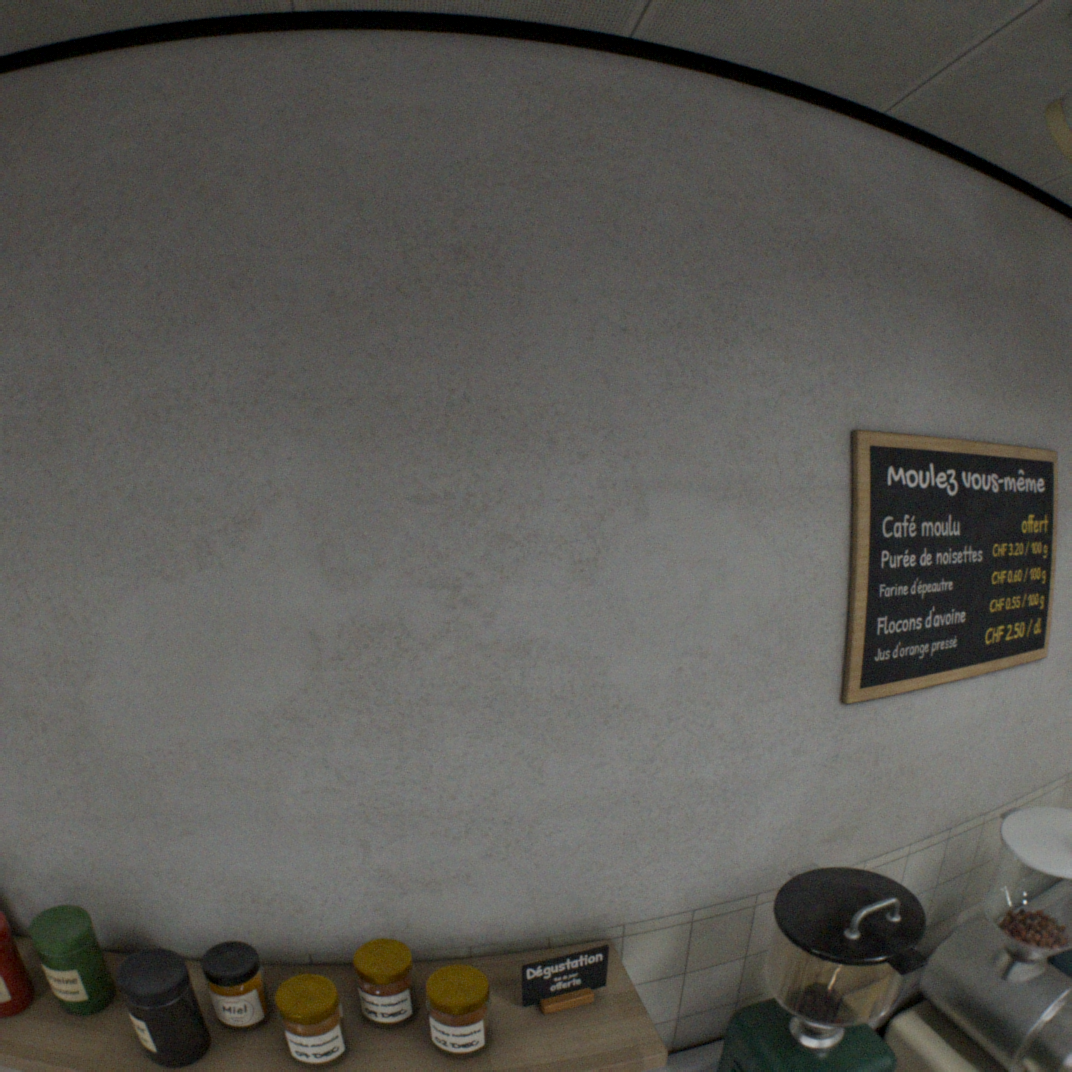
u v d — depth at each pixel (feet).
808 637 2.282
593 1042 1.582
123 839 1.791
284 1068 1.380
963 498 2.380
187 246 1.755
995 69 1.646
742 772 2.256
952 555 2.379
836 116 2.227
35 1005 1.336
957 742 2.525
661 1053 1.510
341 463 1.904
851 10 1.566
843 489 2.283
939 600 2.374
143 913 1.809
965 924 2.313
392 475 1.939
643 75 2.037
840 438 2.270
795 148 2.185
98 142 1.644
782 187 2.176
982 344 2.441
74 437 1.712
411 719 1.988
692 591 2.165
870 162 2.270
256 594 1.868
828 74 1.981
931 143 2.344
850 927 1.598
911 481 2.305
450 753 2.019
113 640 1.771
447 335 1.950
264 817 1.899
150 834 1.813
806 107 2.192
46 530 1.704
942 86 1.866
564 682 2.086
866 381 2.288
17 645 1.691
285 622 1.891
